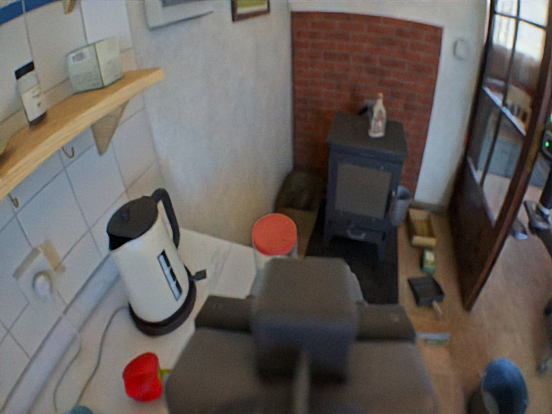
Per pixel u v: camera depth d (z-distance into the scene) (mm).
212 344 91
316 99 2111
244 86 1338
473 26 1384
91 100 388
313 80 2041
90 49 399
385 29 1656
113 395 448
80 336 539
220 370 80
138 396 416
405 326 97
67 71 457
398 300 1616
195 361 83
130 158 697
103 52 417
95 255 611
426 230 2019
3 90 317
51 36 395
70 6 403
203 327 105
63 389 437
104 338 542
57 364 477
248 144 1493
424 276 1724
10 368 355
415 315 1524
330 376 74
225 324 103
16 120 360
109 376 477
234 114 1281
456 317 1462
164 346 536
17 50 326
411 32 1595
